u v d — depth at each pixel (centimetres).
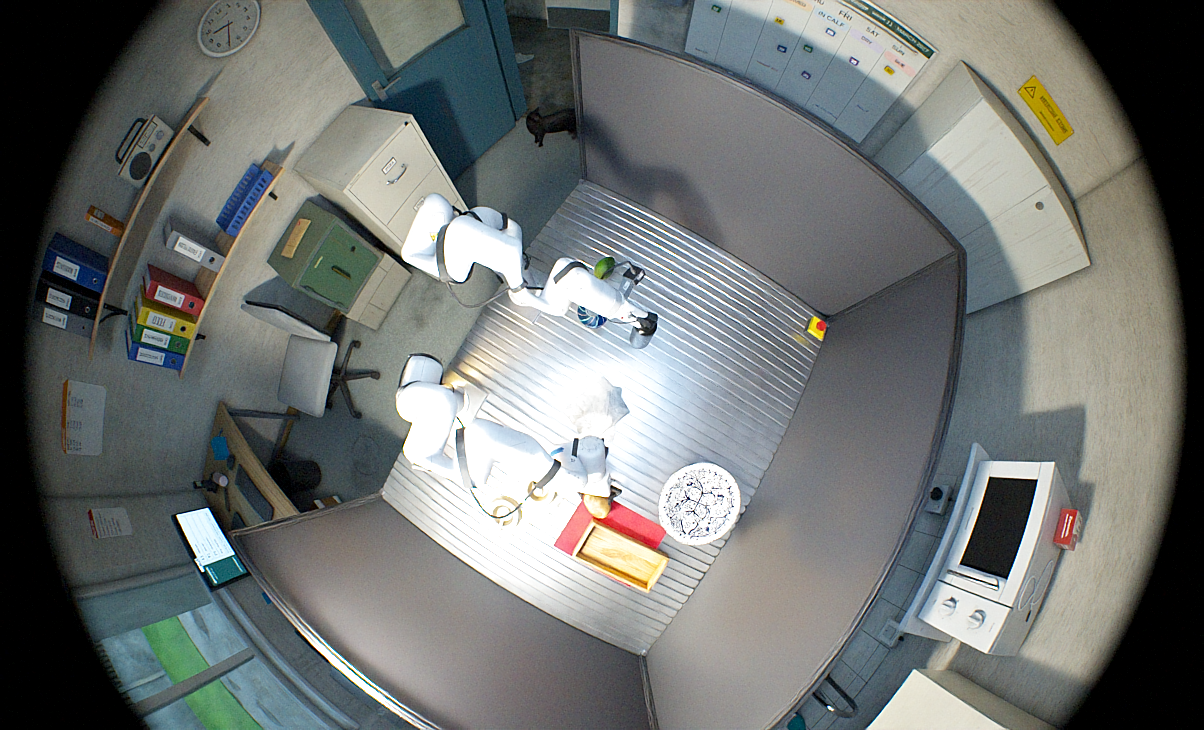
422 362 75.6
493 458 63.9
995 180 46.6
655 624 103.3
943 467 88.6
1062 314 42.3
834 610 47.5
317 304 170.4
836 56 73.4
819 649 43.5
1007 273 65.7
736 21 82.8
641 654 99.9
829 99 94.1
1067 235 30.5
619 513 109.9
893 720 30.3
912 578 75.6
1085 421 27.0
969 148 47.2
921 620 46.7
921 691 30.3
